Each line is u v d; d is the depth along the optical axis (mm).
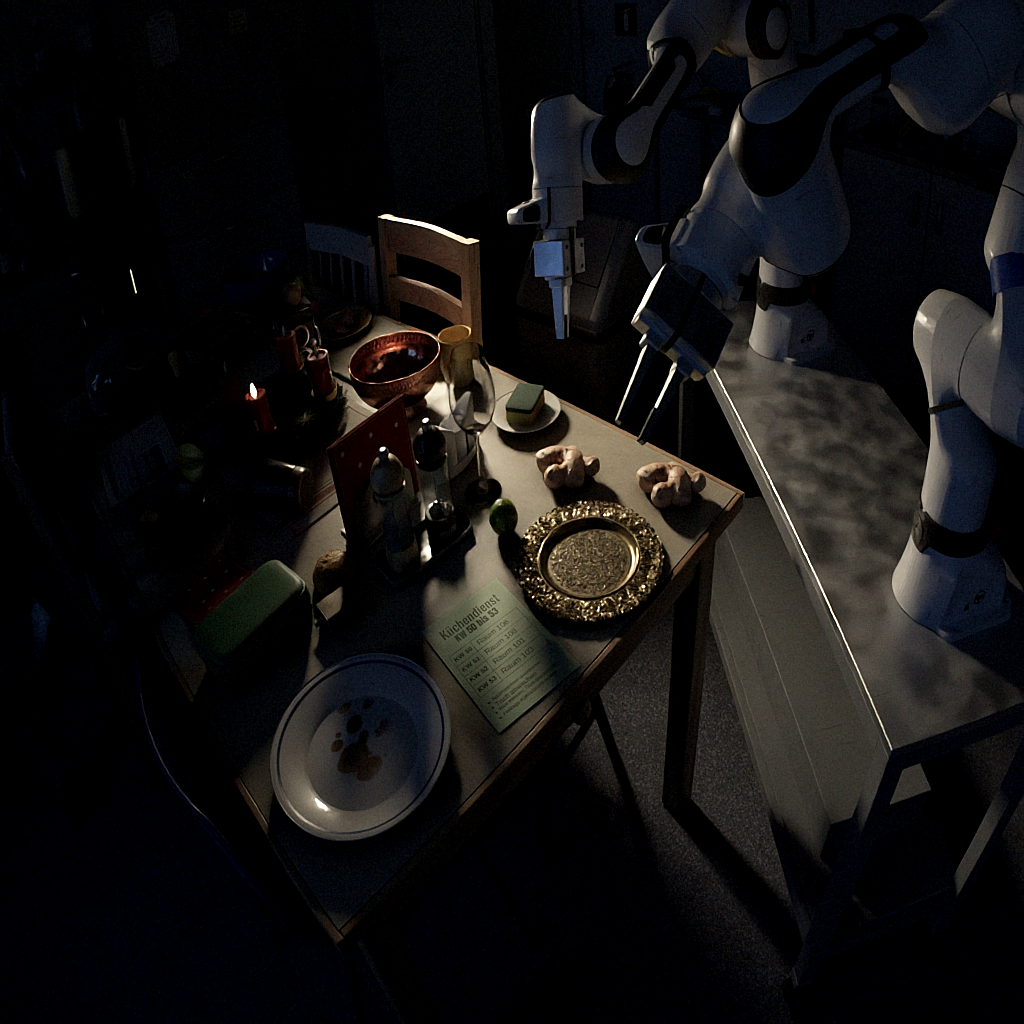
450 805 836
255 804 848
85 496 2865
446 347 1498
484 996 1346
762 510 1848
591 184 4096
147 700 929
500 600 1078
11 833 1608
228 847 776
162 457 1474
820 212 625
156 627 1095
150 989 1331
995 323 750
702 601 1292
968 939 1247
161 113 2753
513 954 1410
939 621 943
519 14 5753
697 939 1389
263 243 3402
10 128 2051
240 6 2858
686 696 1408
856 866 973
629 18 3403
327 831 792
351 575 1129
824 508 1180
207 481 1396
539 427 1374
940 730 833
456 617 1061
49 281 2577
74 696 2001
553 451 1274
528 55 5891
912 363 2605
